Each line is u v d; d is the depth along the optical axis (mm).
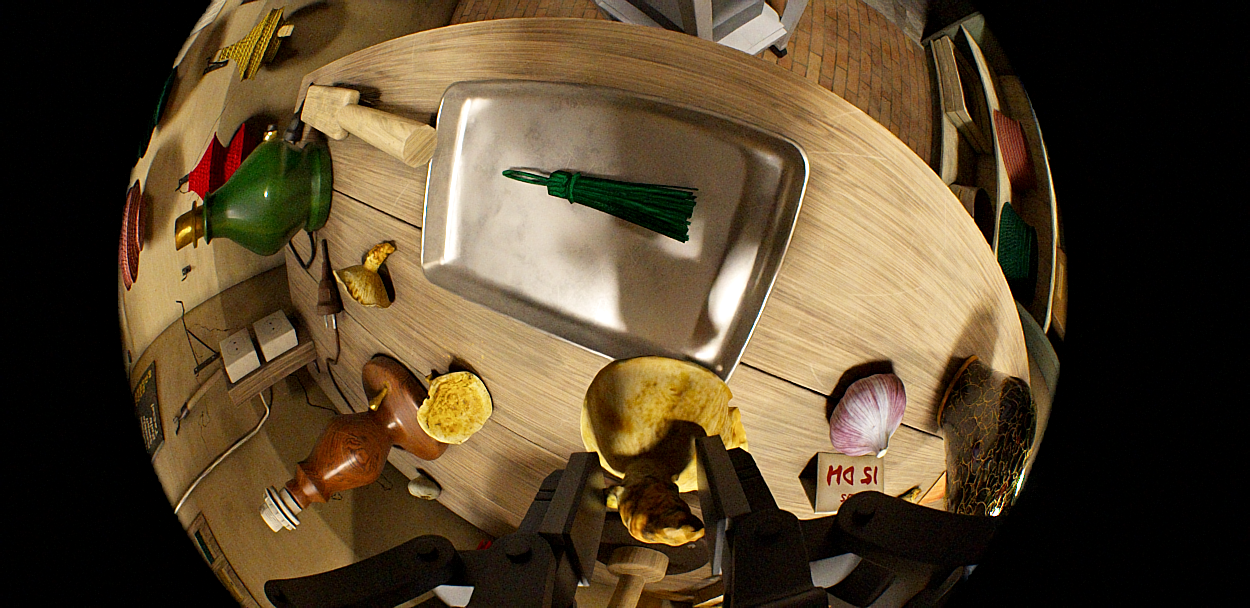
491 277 202
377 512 318
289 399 395
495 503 315
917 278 111
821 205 128
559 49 146
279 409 358
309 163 217
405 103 190
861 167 112
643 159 150
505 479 281
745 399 172
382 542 273
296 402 402
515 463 264
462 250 204
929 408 117
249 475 177
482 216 191
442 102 154
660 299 169
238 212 137
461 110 170
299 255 335
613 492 76
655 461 82
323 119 173
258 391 261
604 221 167
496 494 302
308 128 255
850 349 140
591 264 176
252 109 354
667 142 144
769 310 153
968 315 89
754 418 173
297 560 121
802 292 144
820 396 155
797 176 117
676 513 55
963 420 65
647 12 574
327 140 240
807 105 114
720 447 69
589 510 64
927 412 118
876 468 134
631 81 141
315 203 236
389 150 145
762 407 169
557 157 164
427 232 188
